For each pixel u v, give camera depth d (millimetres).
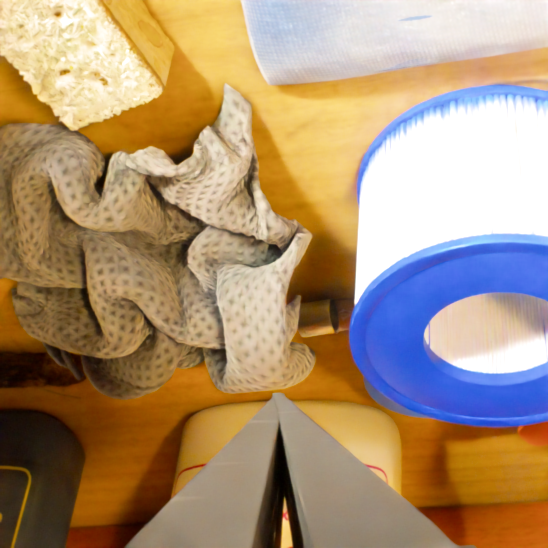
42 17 368
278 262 431
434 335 421
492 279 371
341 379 554
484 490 620
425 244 369
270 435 185
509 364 425
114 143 447
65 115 399
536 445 576
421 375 414
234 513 161
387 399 529
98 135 445
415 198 388
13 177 444
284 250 443
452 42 382
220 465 175
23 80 427
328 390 562
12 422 588
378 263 386
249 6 382
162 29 403
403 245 378
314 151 441
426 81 410
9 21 371
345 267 491
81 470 607
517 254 360
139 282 453
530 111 401
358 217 467
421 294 379
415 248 372
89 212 420
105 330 462
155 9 397
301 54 389
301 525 167
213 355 488
